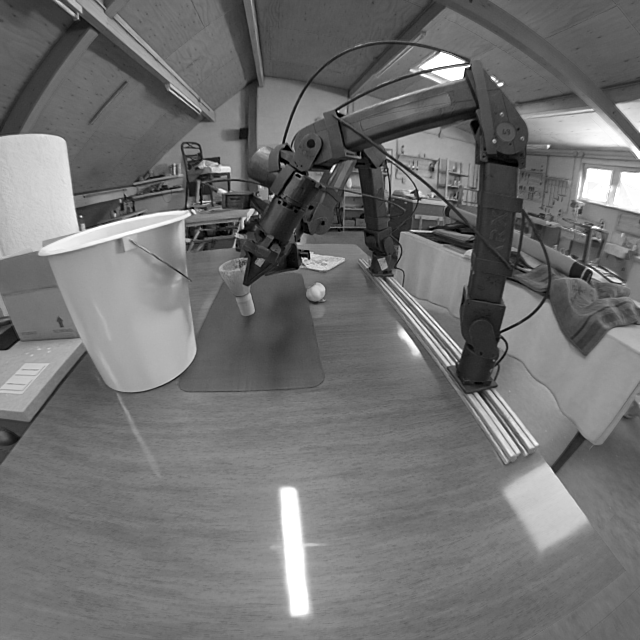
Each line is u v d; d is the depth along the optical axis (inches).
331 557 8.38
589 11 37.21
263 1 72.55
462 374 16.31
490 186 11.13
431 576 7.28
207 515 9.67
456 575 7.13
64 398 14.46
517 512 8.99
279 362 19.97
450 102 10.00
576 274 38.00
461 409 15.57
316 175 212.18
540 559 6.80
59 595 5.02
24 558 5.61
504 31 50.79
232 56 111.18
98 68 55.49
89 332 13.27
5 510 6.89
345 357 20.70
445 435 13.89
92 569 6.24
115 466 10.94
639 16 30.56
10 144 25.42
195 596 6.42
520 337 43.21
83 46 40.48
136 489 10.09
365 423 15.06
